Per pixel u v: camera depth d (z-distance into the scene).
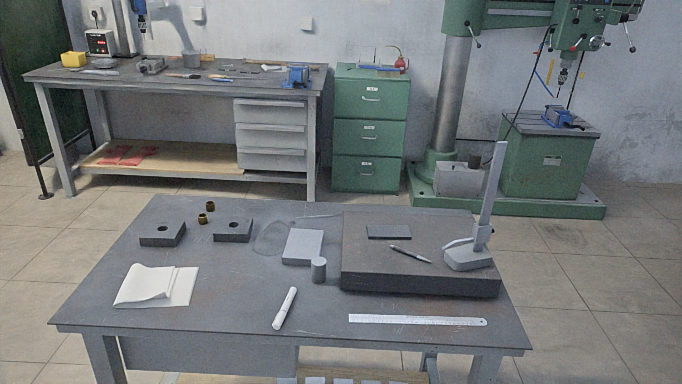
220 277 1.177
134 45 3.313
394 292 1.152
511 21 2.824
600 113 3.437
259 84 2.703
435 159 3.202
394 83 2.906
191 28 3.243
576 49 2.701
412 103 3.448
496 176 1.054
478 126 3.518
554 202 3.064
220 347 1.163
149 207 1.478
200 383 1.601
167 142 3.557
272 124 2.803
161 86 2.677
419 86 3.385
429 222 1.326
